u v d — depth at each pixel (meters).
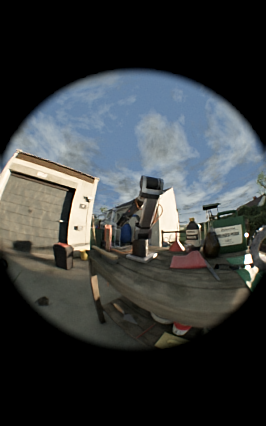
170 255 0.395
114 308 0.315
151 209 0.318
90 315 0.258
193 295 0.084
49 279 0.481
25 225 0.813
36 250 0.914
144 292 0.128
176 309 0.065
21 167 0.599
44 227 1.236
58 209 1.617
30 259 0.588
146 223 0.362
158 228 3.055
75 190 2.055
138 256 0.366
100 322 0.210
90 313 0.282
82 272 1.013
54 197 1.548
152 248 0.608
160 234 3.013
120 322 0.189
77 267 1.133
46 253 1.109
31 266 0.460
